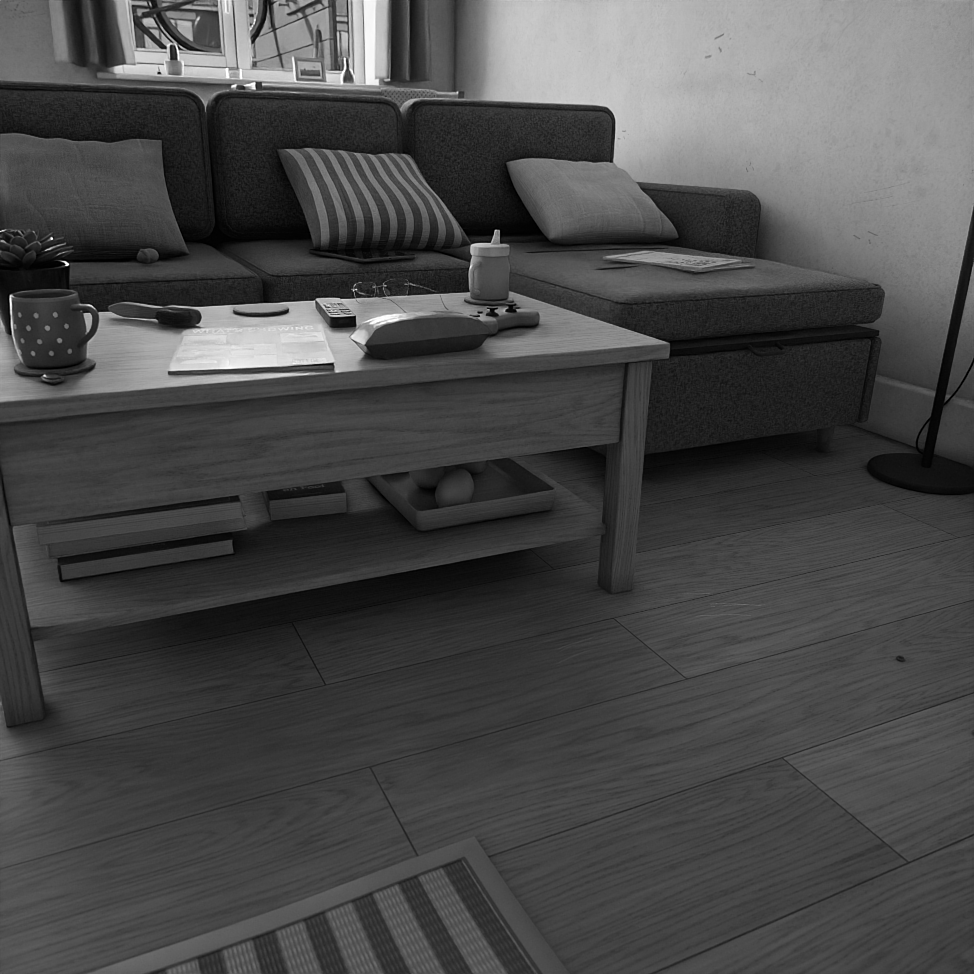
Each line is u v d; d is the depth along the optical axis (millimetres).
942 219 2164
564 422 1369
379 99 2623
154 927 861
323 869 933
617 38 3234
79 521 1274
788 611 1474
